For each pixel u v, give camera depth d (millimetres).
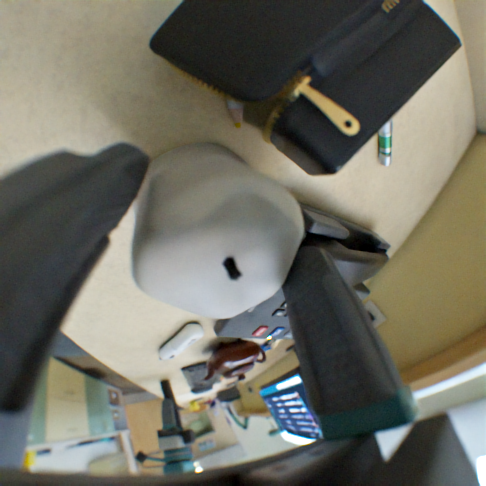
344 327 55
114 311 155
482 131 212
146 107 68
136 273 52
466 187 278
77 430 886
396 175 199
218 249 66
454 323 315
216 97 79
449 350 301
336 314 61
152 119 74
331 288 65
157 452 2357
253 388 1473
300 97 54
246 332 256
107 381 2131
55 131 52
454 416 1345
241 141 103
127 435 2418
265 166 123
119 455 1464
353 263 155
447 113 151
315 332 65
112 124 66
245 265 80
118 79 52
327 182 158
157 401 3294
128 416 2757
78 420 976
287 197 60
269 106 93
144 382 371
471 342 244
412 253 418
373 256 187
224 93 53
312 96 50
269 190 58
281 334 281
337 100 52
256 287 87
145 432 2622
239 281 83
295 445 3267
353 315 55
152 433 2660
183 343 223
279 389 576
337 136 57
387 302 488
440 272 354
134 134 75
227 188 50
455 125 177
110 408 1724
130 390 2950
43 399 712
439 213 345
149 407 3111
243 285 84
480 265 268
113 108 61
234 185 52
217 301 81
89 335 161
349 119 52
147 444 2425
